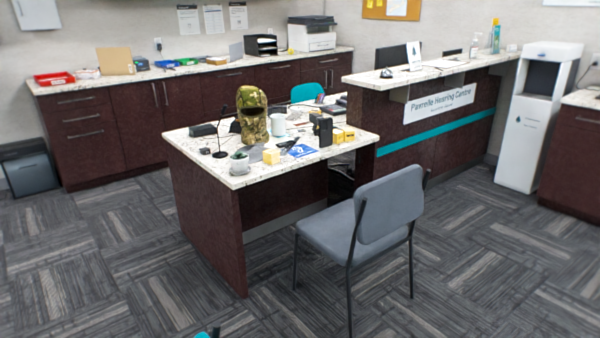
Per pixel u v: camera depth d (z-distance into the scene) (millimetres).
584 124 2580
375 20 4354
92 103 3158
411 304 2105
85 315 2079
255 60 3982
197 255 2529
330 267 2395
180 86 3559
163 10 3772
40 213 3052
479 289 2201
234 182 1835
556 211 2941
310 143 2281
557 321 1985
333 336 1921
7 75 3205
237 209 1921
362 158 2556
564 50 2695
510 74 3366
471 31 3531
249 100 2146
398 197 1731
